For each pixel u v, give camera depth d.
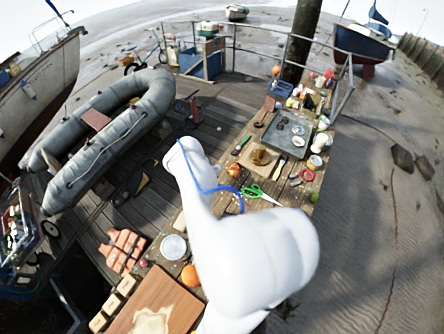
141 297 0.587
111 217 1.596
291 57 2.476
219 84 2.937
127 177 1.872
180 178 0.267
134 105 1.570
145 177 1.754
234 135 2.195
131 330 0.498
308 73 2.279
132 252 1.339
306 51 2.289
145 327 0.513
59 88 2.734
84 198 1.711
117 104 2.078
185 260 0.700
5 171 1.977
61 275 1.325
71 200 1.202
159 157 2.018
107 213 1.619
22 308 0.623
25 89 1.742
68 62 2.639
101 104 1.858
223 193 0.880
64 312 1.039
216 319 0.199
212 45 2.457
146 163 1.973
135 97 2.287
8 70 1.341
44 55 1.907
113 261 1.277
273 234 0.120
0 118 1.459
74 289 1.722
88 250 1.384
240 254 0.103
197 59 2.701
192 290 0.628
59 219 1.543
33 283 1.066
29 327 0.569
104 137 1.385
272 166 0.946
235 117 2.394
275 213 0.146
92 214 1.605
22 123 2.020
